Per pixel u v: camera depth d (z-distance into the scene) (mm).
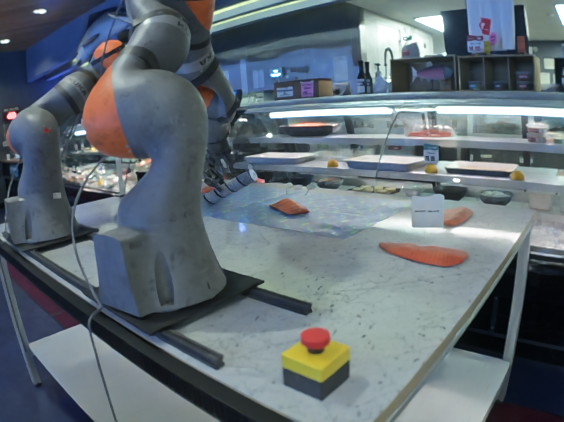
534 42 6439
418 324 710
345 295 854
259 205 1728
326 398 538
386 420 517
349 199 1736
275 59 5699
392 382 558
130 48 796
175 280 775
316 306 815
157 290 770
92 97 743
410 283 884
